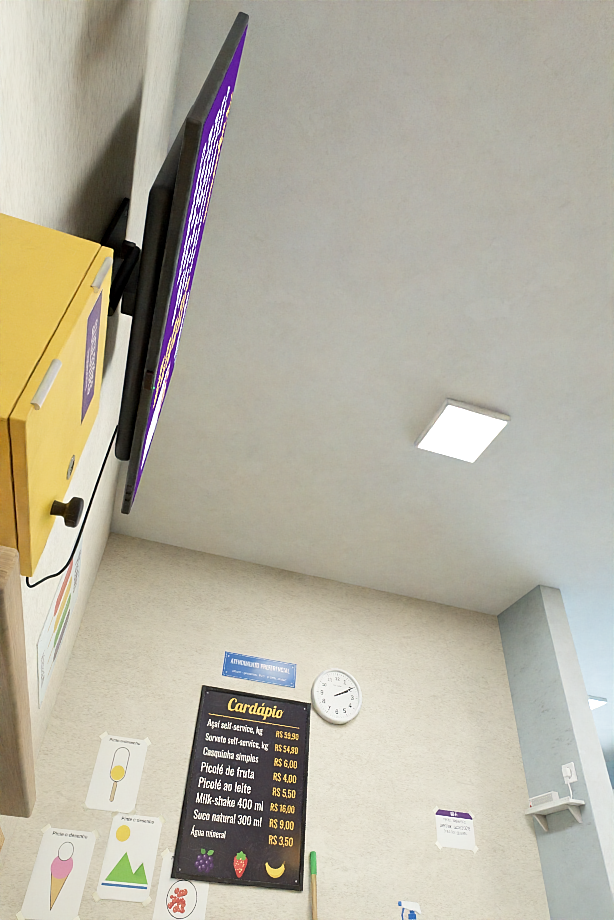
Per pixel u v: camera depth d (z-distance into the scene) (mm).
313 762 2917
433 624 3652
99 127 957
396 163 1745
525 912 2805
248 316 2183
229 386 2452
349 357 2303
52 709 2671
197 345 2298
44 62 663
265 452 2754
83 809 2499
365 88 1602
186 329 2243
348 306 2128
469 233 1896
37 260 527
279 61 1565
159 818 2564
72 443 621
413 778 3027
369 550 3342
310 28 1506
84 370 581
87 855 2407
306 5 1471
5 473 462
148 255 989
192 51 1558
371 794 2912
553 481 2803
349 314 2153
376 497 2968
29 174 705
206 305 2156
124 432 1323
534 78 1564
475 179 1768
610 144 1675
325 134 1695
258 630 3255
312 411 2536
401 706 3249
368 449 2701
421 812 2935
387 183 1791
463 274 2007
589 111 1615
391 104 1628
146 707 2827
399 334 2209
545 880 2911
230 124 1688
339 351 2284
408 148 1712
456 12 1466
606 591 3547
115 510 3175
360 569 3504
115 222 1221
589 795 2792
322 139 1706
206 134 872
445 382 2374
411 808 2932
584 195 1787
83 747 2640
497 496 2911
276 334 2238
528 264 1967
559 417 2487
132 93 1124
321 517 3124
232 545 3378
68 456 617
